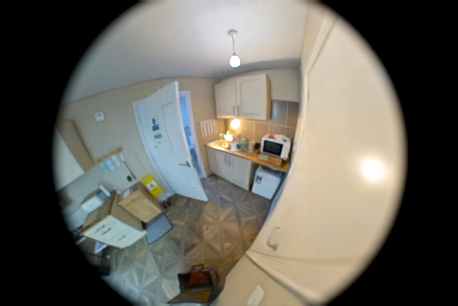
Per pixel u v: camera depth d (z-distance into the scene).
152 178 1.147
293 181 0.600
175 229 0.907
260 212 1.237
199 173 2.307
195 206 1.400
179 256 0.512
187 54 0.432
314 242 0.072
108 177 0.420
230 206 1.416
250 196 1.582
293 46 0.236
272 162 1.091
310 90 0.345
